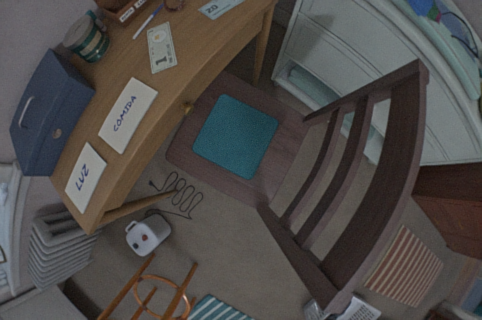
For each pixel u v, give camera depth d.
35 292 0.468
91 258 0.998
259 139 0.674
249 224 1.081
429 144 0.530
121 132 0.369
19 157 0.253
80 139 0.372
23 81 0.273
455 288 0.953
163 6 0.417
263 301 1.018
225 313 0.996
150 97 0.378
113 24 0.411
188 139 0.673
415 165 0.179
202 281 1.030
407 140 0.201
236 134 0.675
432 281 0.997
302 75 0.981
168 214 1.078
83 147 0.370
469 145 0.336
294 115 0.689
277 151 0.674
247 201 0.653
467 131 0.320
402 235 1.069
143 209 1.076
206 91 0.694
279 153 0.673
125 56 0.397
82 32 0.286
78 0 0.293
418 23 0.273
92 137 0.373
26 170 0.255
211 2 0.417
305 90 1.040
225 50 0.460
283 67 1.072
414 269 1.027
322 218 0.300
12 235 0.337
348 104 0.408
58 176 0.359
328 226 1.085
